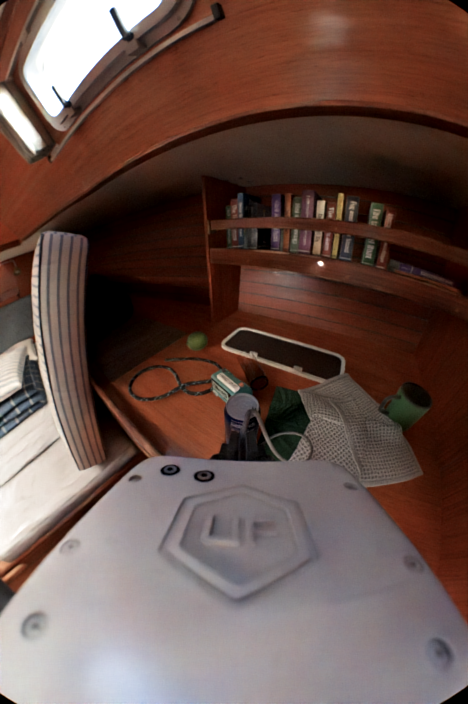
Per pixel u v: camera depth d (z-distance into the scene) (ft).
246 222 1.524
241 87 0.417
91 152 0.852
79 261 1.006
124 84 0.403
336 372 1.595
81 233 3.869
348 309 2.053
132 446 1.986
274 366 1.724
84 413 1.352
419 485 0.670
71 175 1.070
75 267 0.997
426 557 0.343
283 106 0.458
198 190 2.103
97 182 1.135
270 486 0.181
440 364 1.130
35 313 0.930
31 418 2.073
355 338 2.106
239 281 2.623
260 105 0.485
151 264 3.288
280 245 1.579
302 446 1.009
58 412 1.158
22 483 1.238
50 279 0.880
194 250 2.796
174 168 1.223
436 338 1.292
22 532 0.821
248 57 0.274
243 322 2.514
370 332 2.008
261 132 0.705
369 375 1.540
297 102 0.423
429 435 0.916
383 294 1.753
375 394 1.340
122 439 2.014
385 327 1.880
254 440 0.409
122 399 1.422
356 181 1.256
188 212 2.539
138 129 0.691
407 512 0.575
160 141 0.767
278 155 1.014
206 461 0.243
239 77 0.371
